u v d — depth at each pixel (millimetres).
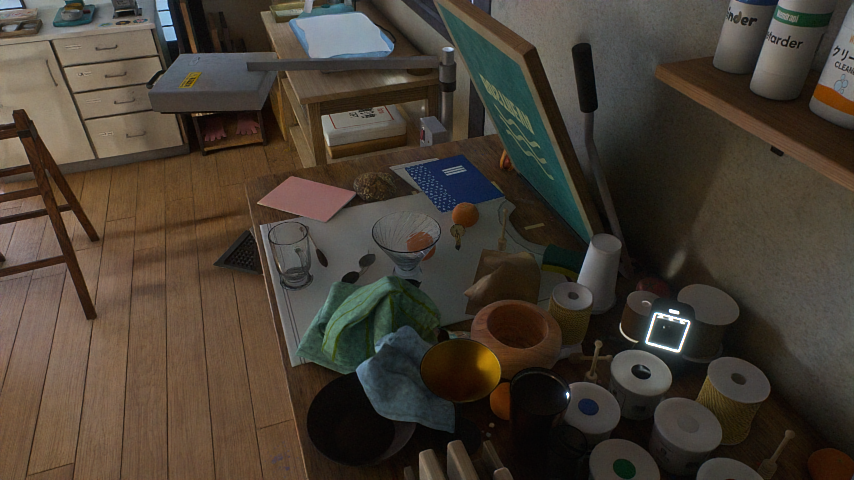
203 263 2567
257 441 1866
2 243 2691
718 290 1090
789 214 936
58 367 2110
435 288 1243
